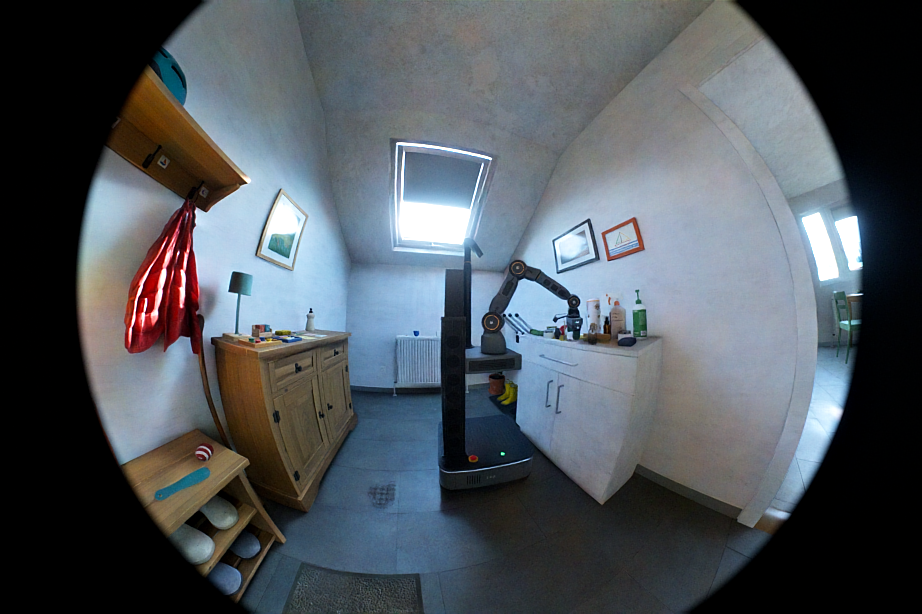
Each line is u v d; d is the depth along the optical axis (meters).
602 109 0.626
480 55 0.442
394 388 1.651
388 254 1.832
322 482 0.361
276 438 0.259
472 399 1.677
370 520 0.261
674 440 0.274
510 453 0.608
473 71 0.551
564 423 0.645
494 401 1.608
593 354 0.585
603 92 0.498
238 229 0.341
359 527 0.208
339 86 0.472
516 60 0.454
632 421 0.359
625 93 0.413
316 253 1.077
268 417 0.266
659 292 0.544
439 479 0.545
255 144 0.266
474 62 0.490
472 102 0.781
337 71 0.366
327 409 0.676
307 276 0.983
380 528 0.237
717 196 0.205
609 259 0.837
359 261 1.827
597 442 0.438
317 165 0.816
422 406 1.469
